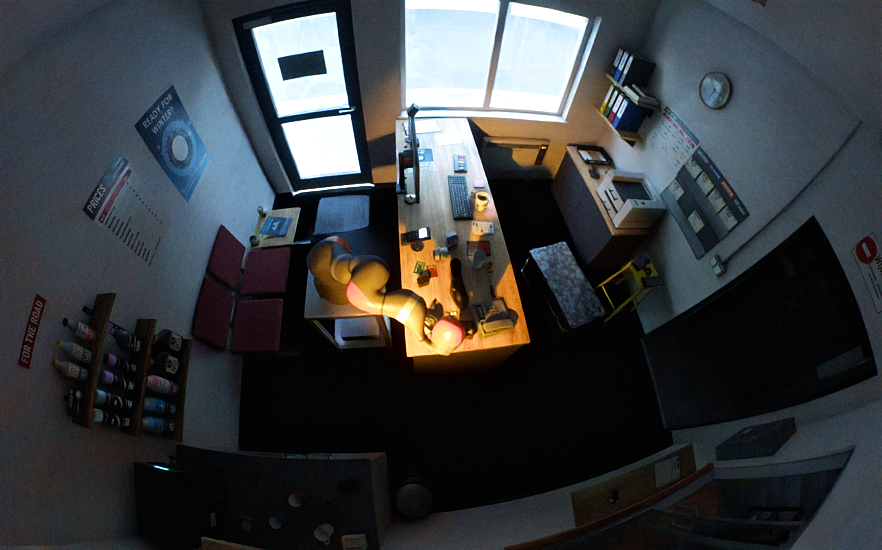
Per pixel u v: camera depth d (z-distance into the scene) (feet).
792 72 2.295
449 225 6.439
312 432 6.840
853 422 1.353
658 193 7.357
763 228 4.034
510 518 4.771
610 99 7.551
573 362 8.198
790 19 0.798
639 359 8.281
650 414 7.385
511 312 5.515
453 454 6.845
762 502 5.171
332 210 10.452
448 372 7.096
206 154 5.803
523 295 9.210
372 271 3.814
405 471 6.559
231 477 3.756
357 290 3.774
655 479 3.902
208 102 5.511
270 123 7.962
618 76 6.795
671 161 6.590
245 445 6.401
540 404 7.571
